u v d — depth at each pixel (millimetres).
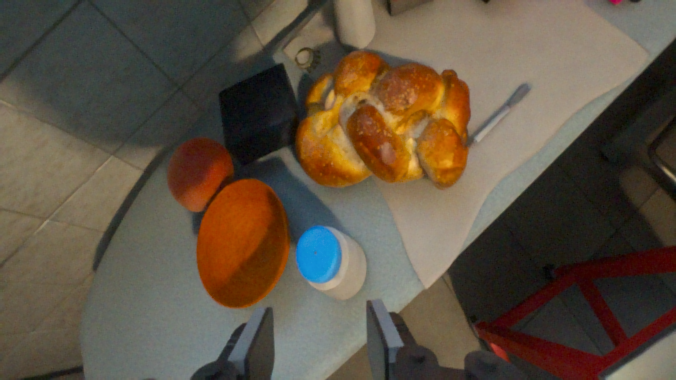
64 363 726
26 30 281
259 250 337
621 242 987
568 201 1067
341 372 1101
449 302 1077
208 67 442
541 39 331
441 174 268
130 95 393
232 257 335
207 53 426
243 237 345
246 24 435
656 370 330
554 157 299
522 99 318
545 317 986
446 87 286
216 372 68
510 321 839
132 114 413
